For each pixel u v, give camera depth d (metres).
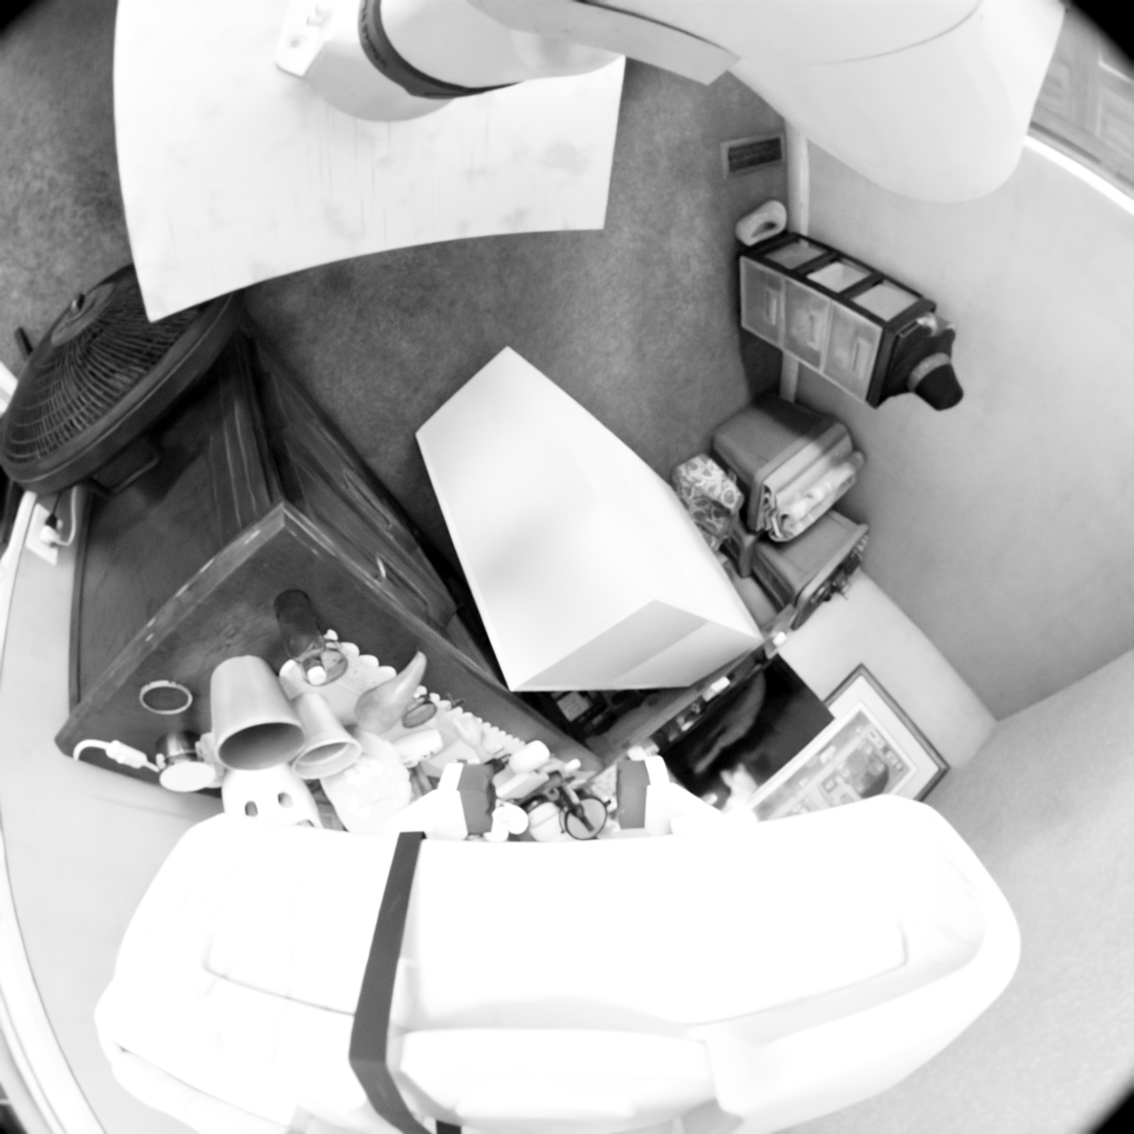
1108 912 0.329
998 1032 0.347
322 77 0.184
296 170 0.250
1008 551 1.435
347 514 0.738
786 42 0.054
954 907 0.061
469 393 1.253
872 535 2.286
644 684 1.531
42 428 0.373
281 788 0.566
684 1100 0.050
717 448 2.170
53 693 0.430
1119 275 0.441
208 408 0.612
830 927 0.071
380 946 0.069
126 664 0.390
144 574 0.483
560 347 1.400
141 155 0.164
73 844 0.328
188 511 0.507
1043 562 1.266
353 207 0.299
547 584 1.013
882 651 2.321
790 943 0.072
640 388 1.714
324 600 0.504
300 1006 0.058
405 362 1.167
